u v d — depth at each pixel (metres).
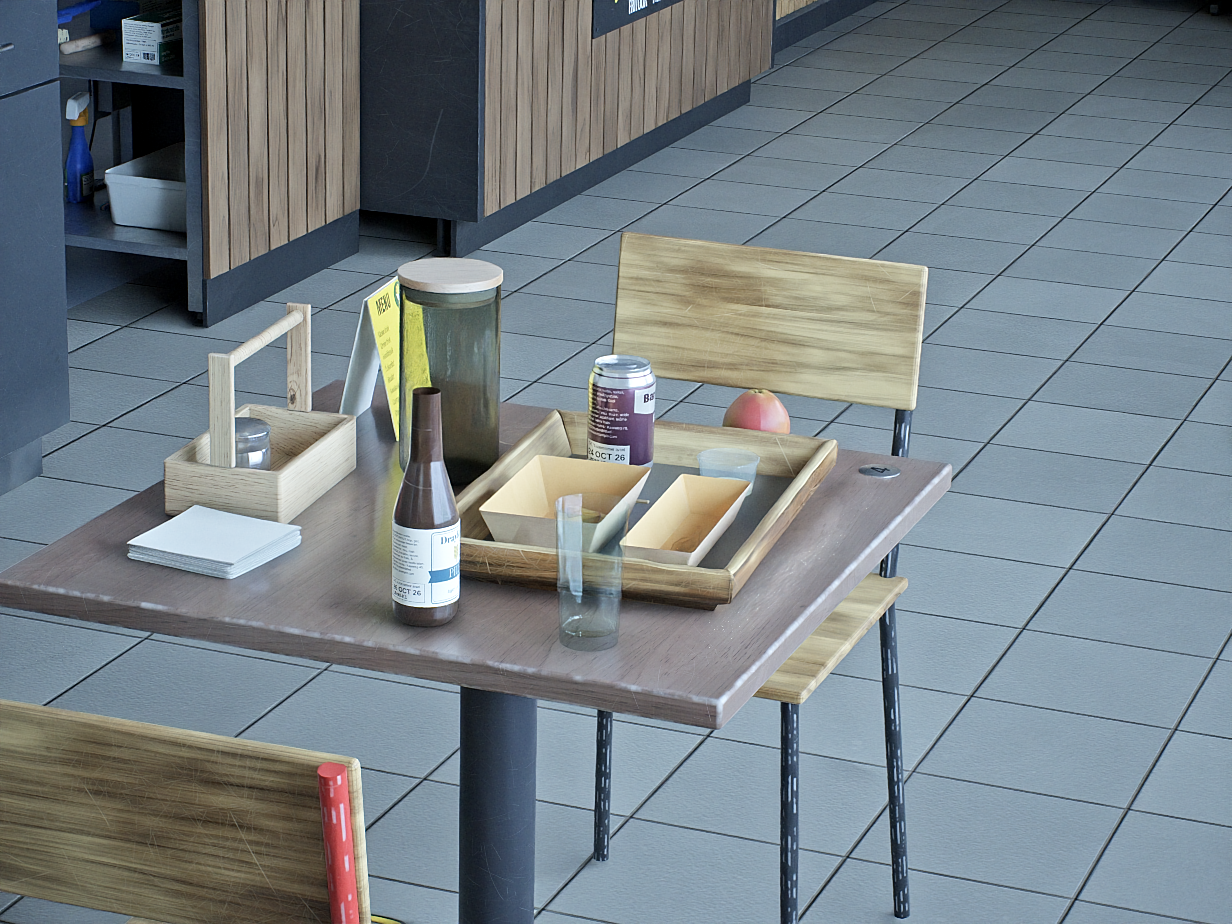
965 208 7.539
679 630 2.743
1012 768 4.353
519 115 7.003
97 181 6.881
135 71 6.294
